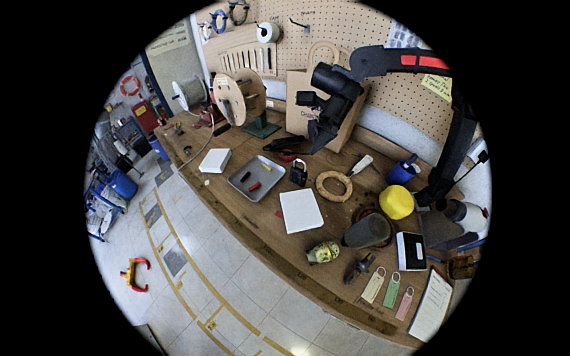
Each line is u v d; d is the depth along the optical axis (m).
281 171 0.391
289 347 0.614
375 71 0.150
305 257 0.262
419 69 0.102
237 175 0.382
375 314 0.182
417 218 0.305
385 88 0.299
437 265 0.216
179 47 0.447
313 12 0.201
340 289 0.222
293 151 0.426
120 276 0.675
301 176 0.325
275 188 0.362
